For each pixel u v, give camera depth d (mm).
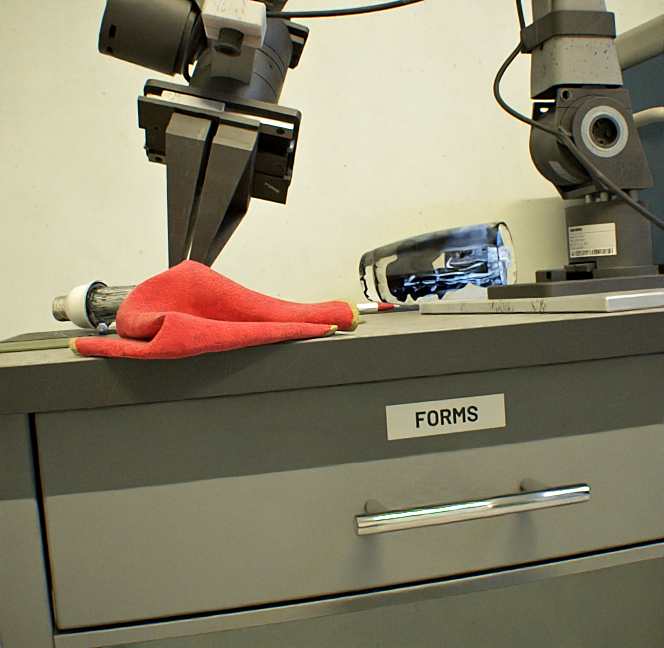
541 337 536
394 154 1152
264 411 528
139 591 512
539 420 571
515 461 568
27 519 496
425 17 1159
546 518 574
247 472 526
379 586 549
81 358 475
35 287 1048
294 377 500
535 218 1202
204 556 521
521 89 1194
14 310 1043
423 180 1163
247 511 527
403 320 665
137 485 511
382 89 1147
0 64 1032
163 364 482
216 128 581
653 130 921
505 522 567
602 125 665
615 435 585
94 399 474
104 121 1063
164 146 605
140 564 512
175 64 632
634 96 947
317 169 1128
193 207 576
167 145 562
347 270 1140
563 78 665
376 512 506
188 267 542
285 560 533
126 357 471
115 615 509
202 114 572
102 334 727
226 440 523
